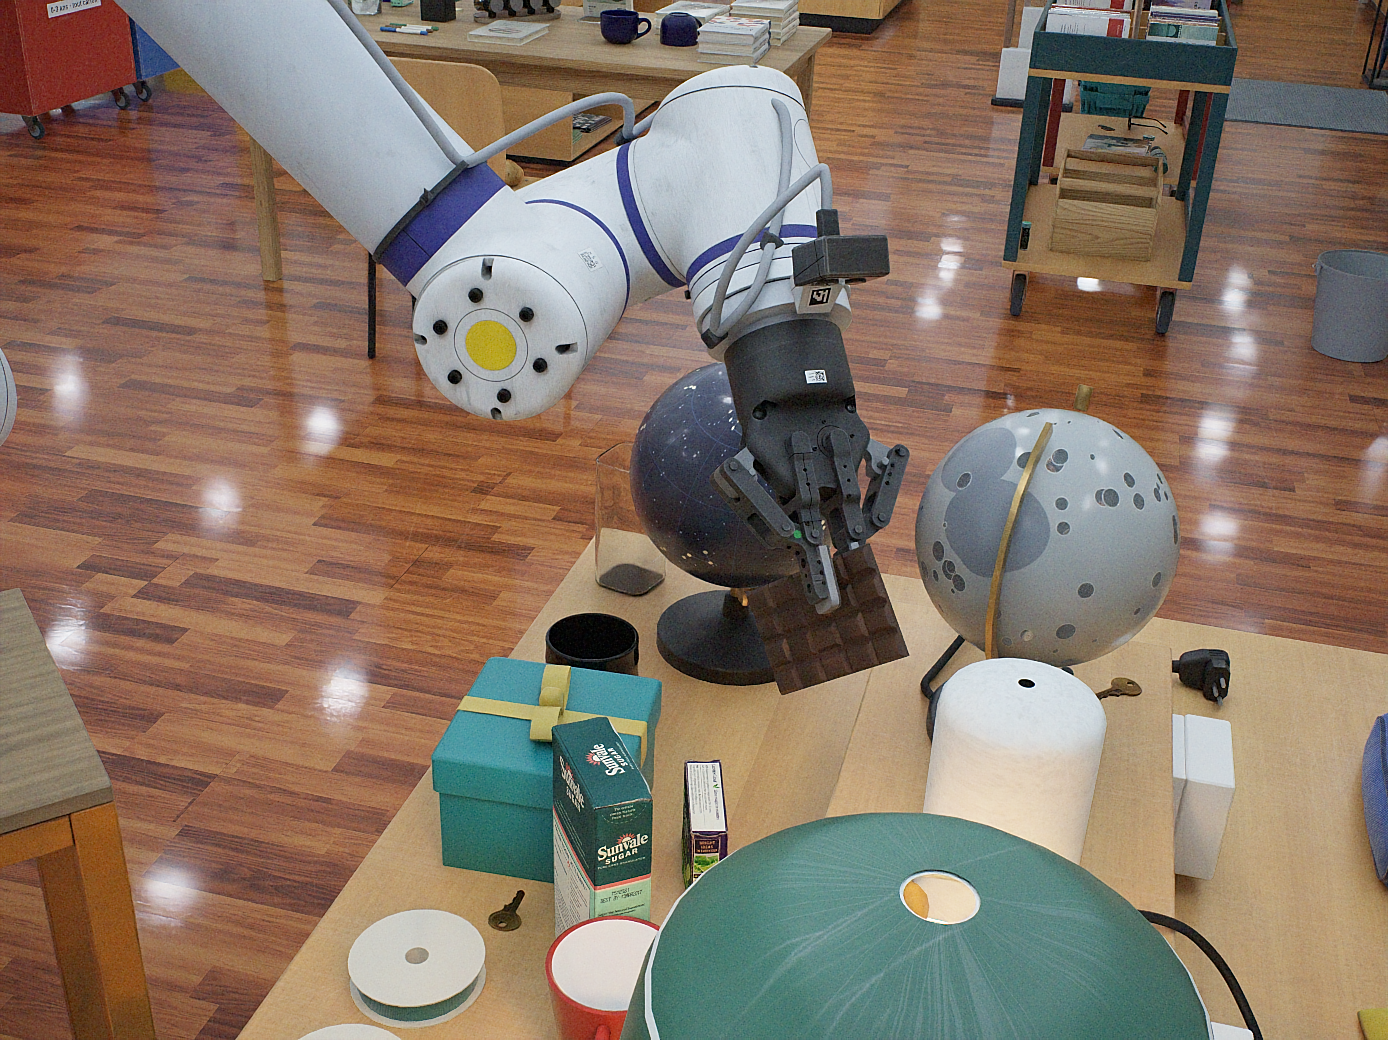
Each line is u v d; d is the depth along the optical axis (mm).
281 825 2401
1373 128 7137
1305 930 1104
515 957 1049
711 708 1324
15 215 5150
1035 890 467
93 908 1179
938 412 3965
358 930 1066
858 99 7286
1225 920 1110
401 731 2635
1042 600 934
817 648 953
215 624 2917
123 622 2910
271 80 848
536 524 3328
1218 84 4147
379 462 3572
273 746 2582
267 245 4607
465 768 1078
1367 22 9971
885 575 1544
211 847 2349
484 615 2984
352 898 1095
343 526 3286
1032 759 700
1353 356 4400
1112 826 993
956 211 5642
